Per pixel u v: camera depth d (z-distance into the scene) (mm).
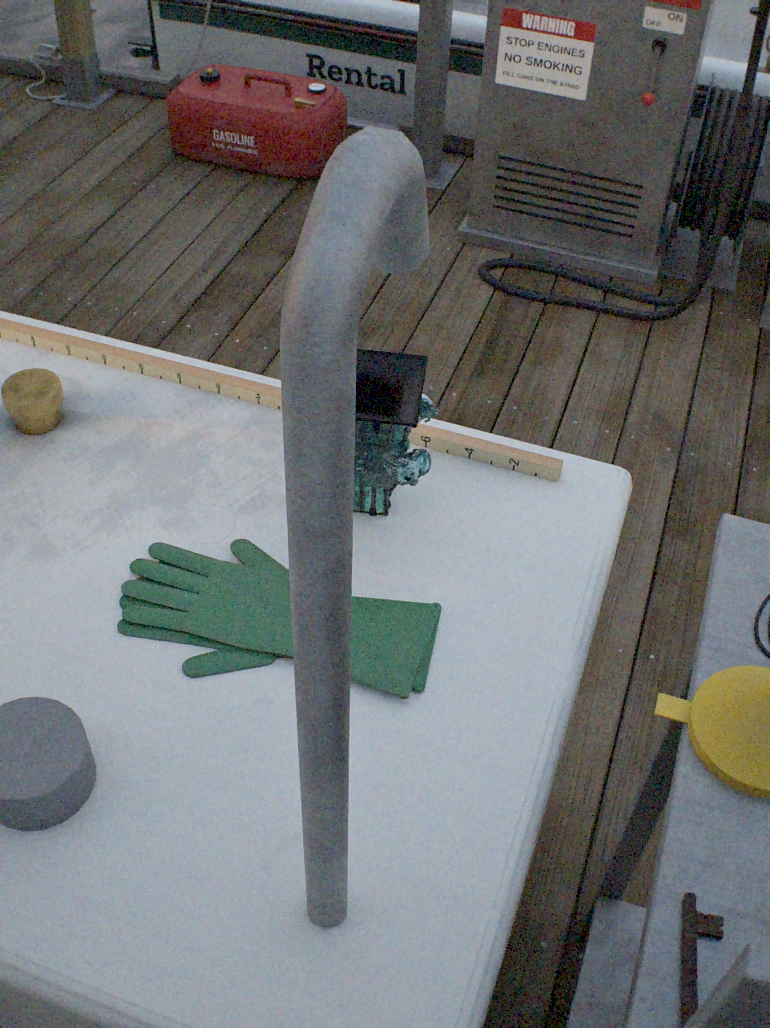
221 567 1025
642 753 1847
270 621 981
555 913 1628
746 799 796
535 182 2842
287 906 801
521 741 919
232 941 778
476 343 2679
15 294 2738
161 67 3856
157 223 3031
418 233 476
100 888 801
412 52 3457
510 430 2445
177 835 837
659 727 1887
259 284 2818
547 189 2843
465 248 3000
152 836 835
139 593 1000
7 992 774
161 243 2944
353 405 440
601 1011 1365
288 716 925
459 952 781
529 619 1017
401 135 434
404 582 1042
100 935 774
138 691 934
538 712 941
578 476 1163
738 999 414
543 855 1699
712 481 2359
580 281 2891
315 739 602
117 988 746
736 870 753
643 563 2171
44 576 1022
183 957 766
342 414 436
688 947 701
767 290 2946
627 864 1412
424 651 969
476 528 1099
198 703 929
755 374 2670
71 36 3411
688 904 724
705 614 931
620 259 2916
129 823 842
